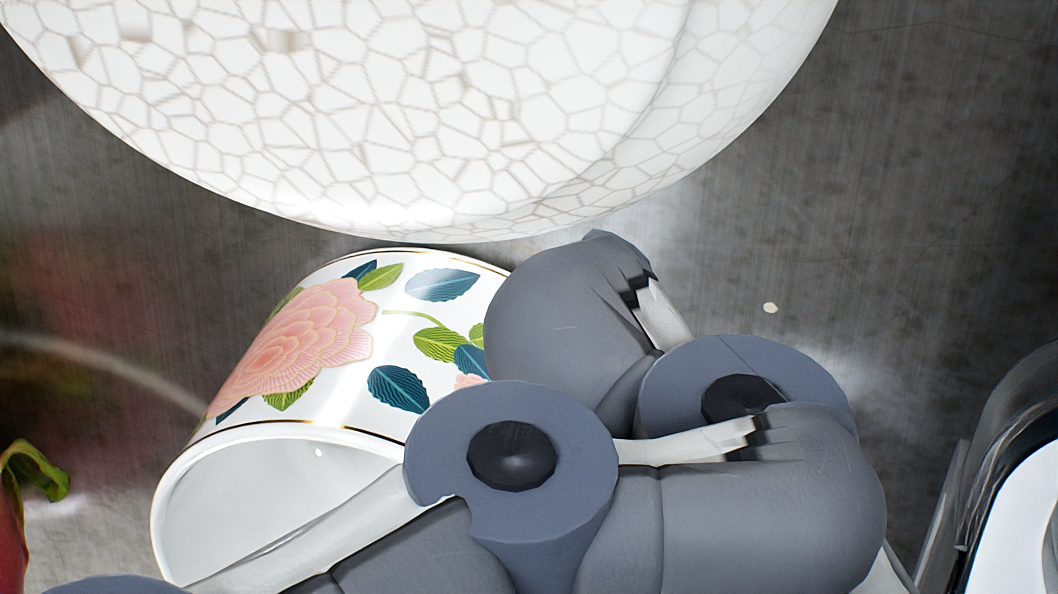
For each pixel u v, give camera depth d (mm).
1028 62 299
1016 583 275
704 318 353
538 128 232
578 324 169
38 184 381
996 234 322
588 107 228
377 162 242
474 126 234
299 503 392
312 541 138
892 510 372
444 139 237
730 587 143
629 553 141
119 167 372
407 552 134
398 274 352
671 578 142
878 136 316
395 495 140
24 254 396
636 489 141
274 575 135
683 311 354
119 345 406
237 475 377
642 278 174
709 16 222
